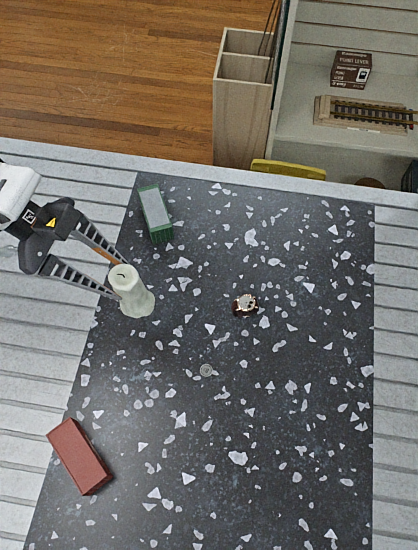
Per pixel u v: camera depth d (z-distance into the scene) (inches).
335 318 38.11
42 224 21.39
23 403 35.21
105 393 35.07
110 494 31.94
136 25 103.04
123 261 27.29
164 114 90.90
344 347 36.98
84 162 45.34
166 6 106.24
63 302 38.59
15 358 36.32
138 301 27.91
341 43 60.93
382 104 60.05
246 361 36.35
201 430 33.95
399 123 58.73
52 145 46.25
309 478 32.57
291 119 59.84
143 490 32.08
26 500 32.21
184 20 104.05
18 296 39.06
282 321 37.92
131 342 36.93
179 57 98.46
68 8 105.43
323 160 80.07
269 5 106.92
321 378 35.82
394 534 31.57
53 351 36.68
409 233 42.09
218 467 32.82
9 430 33.94
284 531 31.07
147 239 41.31
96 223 42.13
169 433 33.82
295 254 40.81
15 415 34.35
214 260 40.43
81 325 37.64
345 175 78.65
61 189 43.81
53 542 30.59
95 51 98.96
